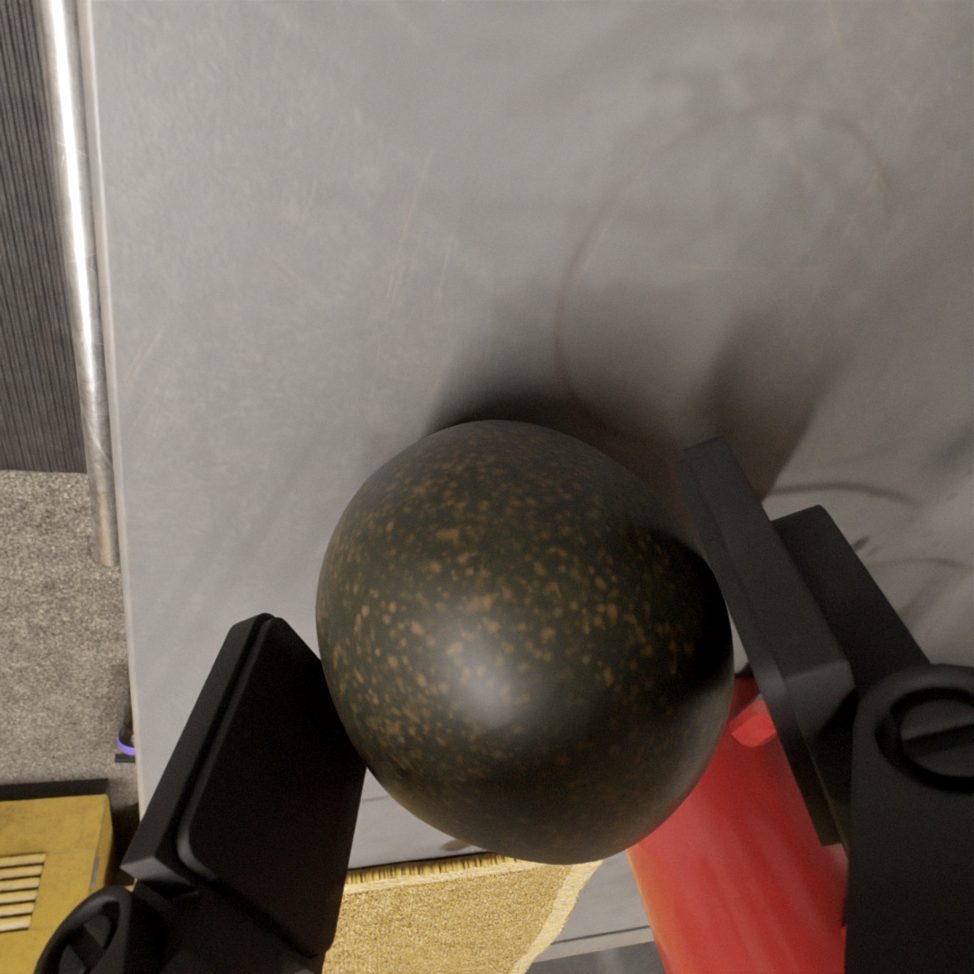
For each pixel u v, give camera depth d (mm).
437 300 109
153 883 77
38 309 961
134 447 116
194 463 120
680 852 190
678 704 79
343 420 121
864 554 185
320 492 131
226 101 86
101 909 77
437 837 251
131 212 92
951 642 233
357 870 253
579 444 98
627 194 104
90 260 170
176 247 96
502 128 94
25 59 774
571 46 89
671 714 79
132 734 1570
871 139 107
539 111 94
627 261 112
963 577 205
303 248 100
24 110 807
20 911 1492
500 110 93
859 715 52
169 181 90
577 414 131
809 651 56
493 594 74
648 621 78
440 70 88
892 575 195
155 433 115
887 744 52
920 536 185
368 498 88
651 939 422
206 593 142
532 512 79
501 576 74
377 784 214
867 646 62
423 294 108
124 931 71
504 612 73
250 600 147
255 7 80
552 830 81
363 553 82
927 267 125
